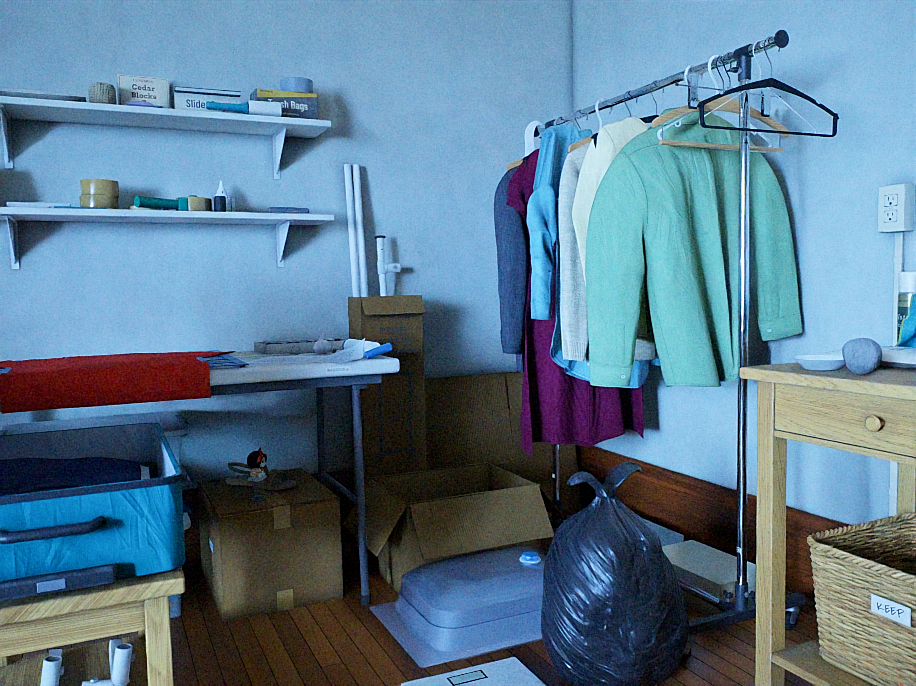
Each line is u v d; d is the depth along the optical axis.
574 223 2.164
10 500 1.202
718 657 1.936
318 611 2.264
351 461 2.893
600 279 1.987
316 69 2.753
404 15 2.883
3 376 1.827
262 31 2.665
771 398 1.630
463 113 3.009
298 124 2.522
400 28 2.879
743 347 1.941
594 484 1.812
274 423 2.761
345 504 2.872
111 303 2.510
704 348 2.015
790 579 2.287
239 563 2.211
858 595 1.525
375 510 2.415
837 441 1.494
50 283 2.431
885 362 1.583
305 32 2.729
